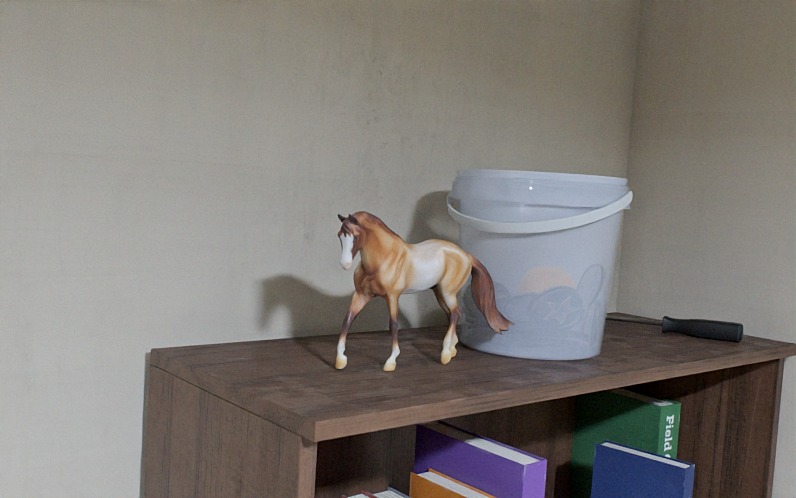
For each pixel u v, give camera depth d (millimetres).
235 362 790
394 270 778
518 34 1163
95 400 816
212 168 875
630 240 1355
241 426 689
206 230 877
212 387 729
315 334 981
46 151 764
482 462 893
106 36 791
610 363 902
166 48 830
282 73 920
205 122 865
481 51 1118
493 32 1130
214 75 867
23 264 760
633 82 1350
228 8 871
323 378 746
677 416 1182
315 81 949
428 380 764
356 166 999
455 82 1092
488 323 872
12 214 750
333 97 968
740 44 1212
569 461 1295
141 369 844
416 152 1059
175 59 838
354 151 995
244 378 727
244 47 887
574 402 1290
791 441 1153
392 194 1039
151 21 818
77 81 777
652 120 1324
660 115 1313
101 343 814
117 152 808
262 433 663
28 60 747
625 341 1057
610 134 1323
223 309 899
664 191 1307
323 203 972
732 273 1220
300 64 934
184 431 771
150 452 830
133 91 813
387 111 1022
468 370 819
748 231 1202
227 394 708
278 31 912
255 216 914
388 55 1015
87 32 779
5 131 740
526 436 1221
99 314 810
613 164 1335
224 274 896
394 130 1032
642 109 1339
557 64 1223
